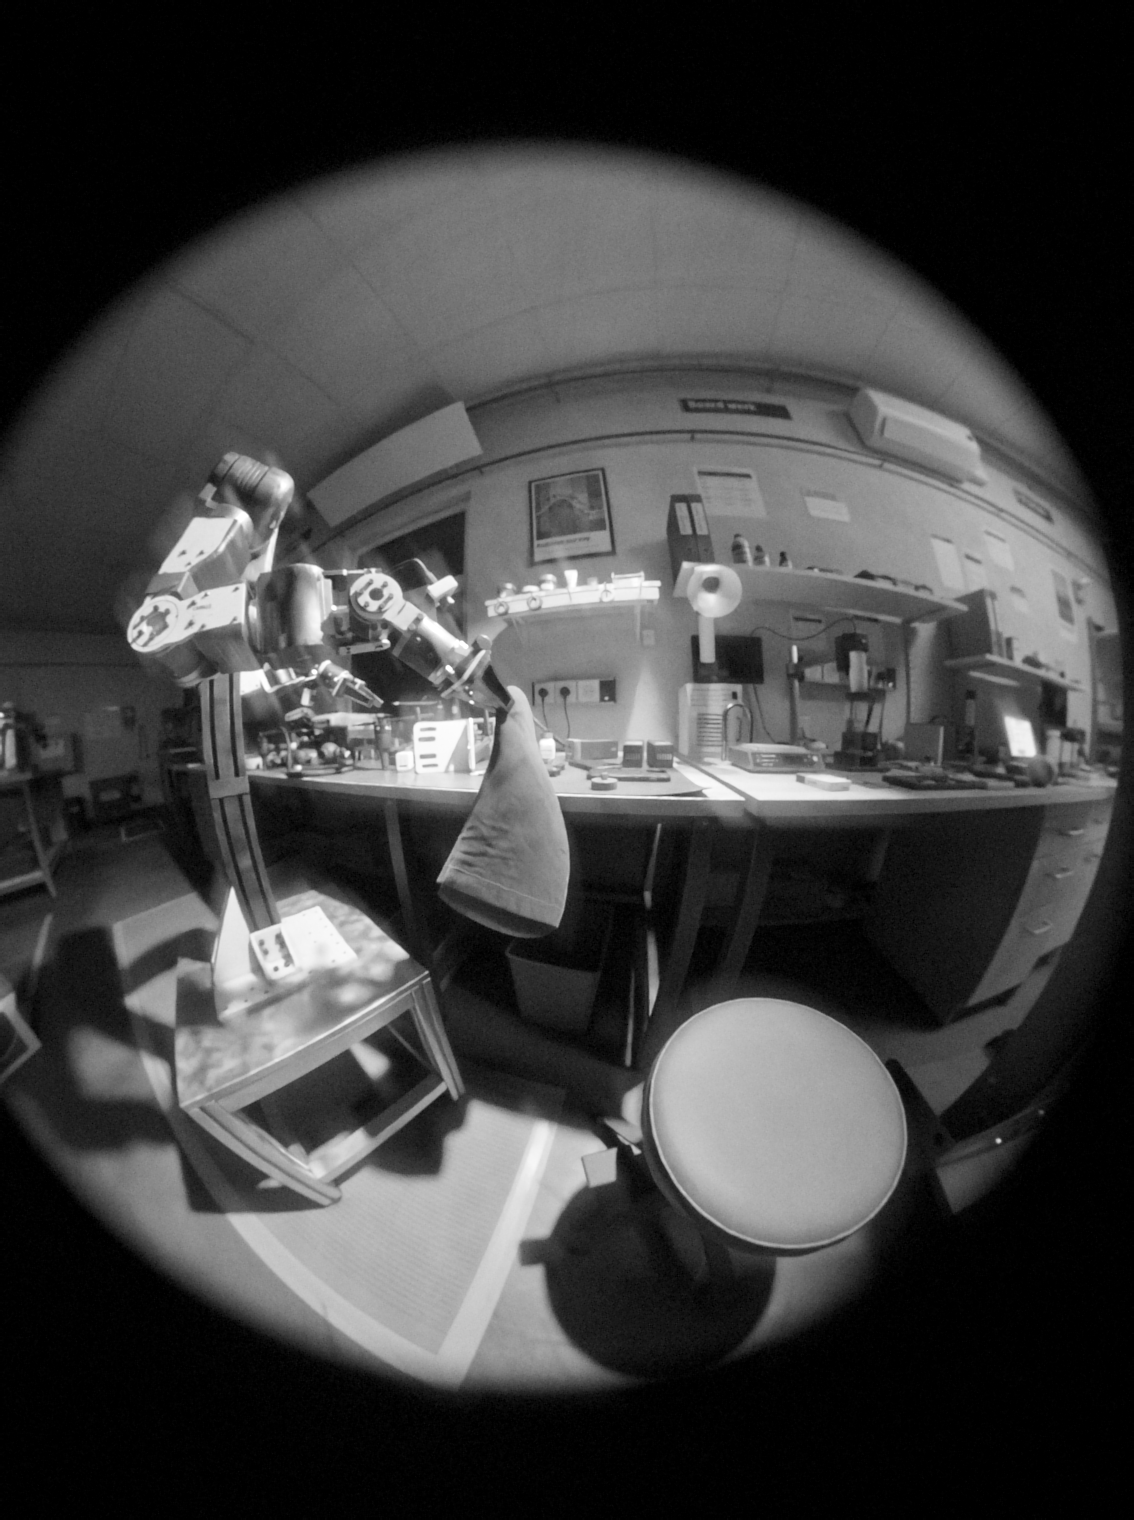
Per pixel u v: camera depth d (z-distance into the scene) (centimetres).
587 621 111.7
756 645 87.8
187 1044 14.6
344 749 86.7
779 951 80.1
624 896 122.0
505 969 93.1
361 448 117.2
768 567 65.6
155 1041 27.1
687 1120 15.6
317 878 116.0
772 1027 23.4
